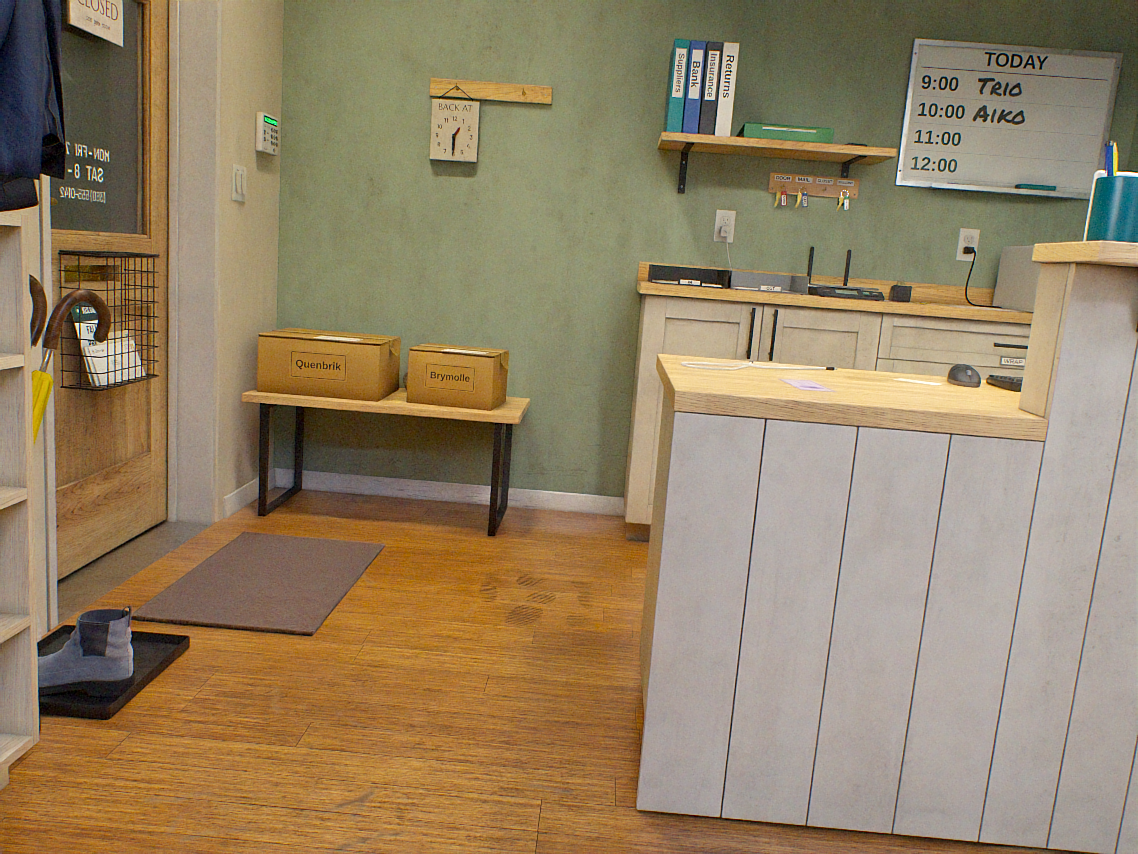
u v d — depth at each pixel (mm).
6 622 1541
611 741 1950
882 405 1562
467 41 3440
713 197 3497
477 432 3685
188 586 2593
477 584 2815
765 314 3167
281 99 3501
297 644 2300
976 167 3431
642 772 1677
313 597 2583
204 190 2997
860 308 3130
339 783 1722
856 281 3511
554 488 3710
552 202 3525
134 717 1898
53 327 1747
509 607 2650
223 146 3026
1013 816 1661
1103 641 1600
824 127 3438
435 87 3456
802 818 1679
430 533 3285
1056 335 1538
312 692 2061
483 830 1615
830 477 1572
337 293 3616
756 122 3446
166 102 2937
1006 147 3415
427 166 3522
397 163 3525
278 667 2169
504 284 3584
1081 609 1592
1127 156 3411
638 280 3545
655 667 1642
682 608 1622
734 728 1655
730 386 1661
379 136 3511
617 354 3610
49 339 1746
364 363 3255
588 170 3499
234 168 3113
